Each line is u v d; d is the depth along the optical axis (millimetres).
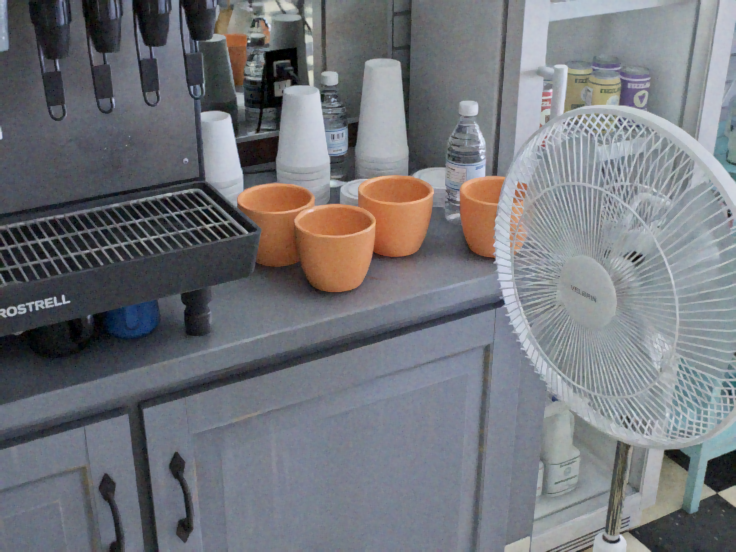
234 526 1563
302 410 1543
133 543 1479
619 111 1250
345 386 1559
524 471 1883
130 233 1379
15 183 1295
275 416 1523
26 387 1314
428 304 1558
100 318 1472
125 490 1435
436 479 1744
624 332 1279
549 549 2406
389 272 1605
